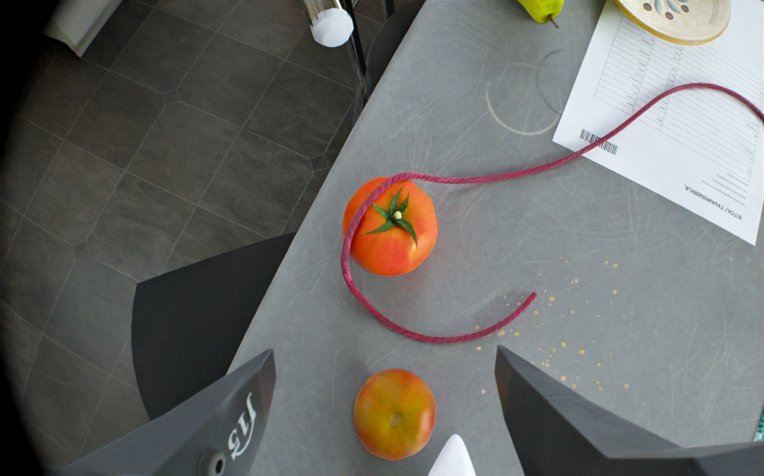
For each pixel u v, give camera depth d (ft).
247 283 1.911
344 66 4.238
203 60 4.008
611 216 1.092
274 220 3.849
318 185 3.974
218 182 3.824
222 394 0.285
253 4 4.206
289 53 4.169
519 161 1.077
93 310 3.429
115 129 3.740
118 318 3.459
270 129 3.996
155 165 3.751
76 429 3.211
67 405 3.233
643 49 1.211
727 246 1.137
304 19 4.265
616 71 1.178
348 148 1.012
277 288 0.926
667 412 1.020
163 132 3.817
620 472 0.223
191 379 1.720
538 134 1.100
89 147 3.666
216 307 1.832
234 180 3.853
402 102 1.055
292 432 0.876
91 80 3.776
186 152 3.822
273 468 0.856
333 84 4.183
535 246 1.042
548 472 0.303
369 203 0.798
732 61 1.269
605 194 1.101
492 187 1.052
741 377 1.072
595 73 1.164
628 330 1.042
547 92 1.129
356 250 0.819
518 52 1.138
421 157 1.036
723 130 1.207
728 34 1.291
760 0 1.364
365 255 0.816
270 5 4.234
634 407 1.009
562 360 1.001
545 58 1.148
